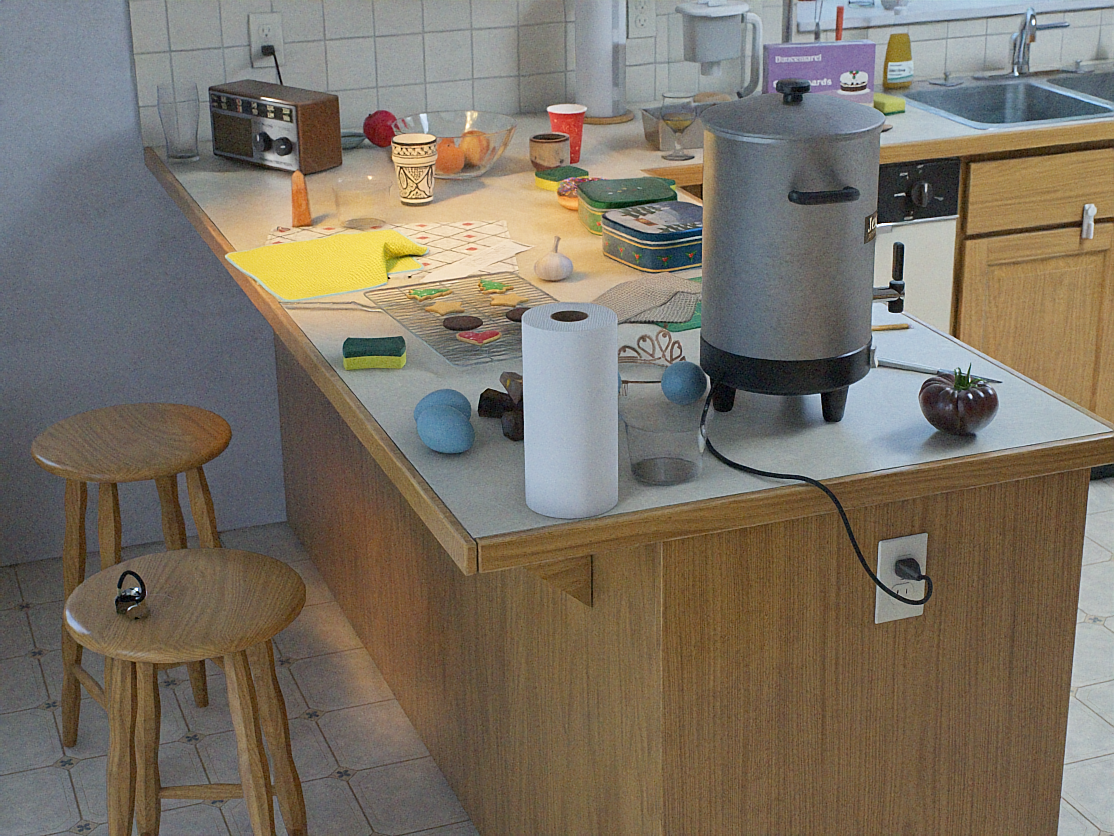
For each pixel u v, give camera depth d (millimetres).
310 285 3106
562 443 2195
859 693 2463
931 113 4296
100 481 3144
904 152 4027
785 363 2438
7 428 4185
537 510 2243
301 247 3304
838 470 2356
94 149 4053
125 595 2663
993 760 2585
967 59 4735
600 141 4077
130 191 4109
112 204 4105
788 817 2489
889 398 2590
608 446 2218
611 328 2174
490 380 2679
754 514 2292
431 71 4253
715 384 2485
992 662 2527
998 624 2509
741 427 2496
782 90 2411
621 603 2438
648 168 3844
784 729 2439
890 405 2565
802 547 2355
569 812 2763
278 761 2904
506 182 3750
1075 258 4314
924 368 2684
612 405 2209
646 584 2346
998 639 2517
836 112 2383
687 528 2265
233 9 4052
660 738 2375
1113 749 3489
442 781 3415
